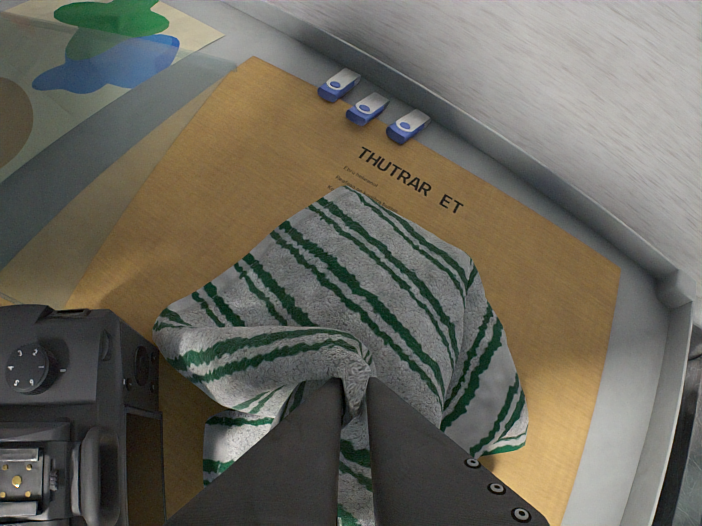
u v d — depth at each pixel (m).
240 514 0.059
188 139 0.271
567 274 0.287
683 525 0.291
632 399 0.254
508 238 0.290
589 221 0.318
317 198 0.270
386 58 0.384
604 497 0.217
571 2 0.248
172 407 0.191
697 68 0.225
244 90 0.305
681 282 0.284
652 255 0.300
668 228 0.329
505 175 0.328
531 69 0.307
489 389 0.203
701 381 0.372
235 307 0.218
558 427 0.229
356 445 0.117
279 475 0.071
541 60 0.296
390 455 0.080
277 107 0.303
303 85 0.321
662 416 0.239
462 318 0.218
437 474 0.072
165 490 0.172
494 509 0.060
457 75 0.353
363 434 0.119
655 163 0.296
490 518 0.058
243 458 0.077
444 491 0.066
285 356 0.136
